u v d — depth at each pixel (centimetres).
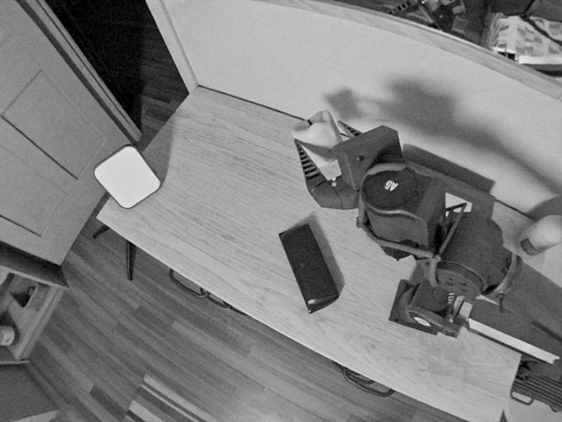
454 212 30.5
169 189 72.7
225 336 137.5
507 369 48.7
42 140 125.0
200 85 87.2
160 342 138.9
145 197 71.9
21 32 94.4
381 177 29.0
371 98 59.9
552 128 40.8
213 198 70.3
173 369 133.2
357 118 67.4
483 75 41.5
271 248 64.2
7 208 118.6
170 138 79.0
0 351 128.1
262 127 76.9
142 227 69.4
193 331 139.7
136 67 222.0
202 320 141.4
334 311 57.9
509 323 35.8
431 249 29.4
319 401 122.1
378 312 56.8
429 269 27.7
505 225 60.2
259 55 64.7
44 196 137.1
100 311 147.6
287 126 76.2
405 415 114.9
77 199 157.4
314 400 122.5
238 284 62.0
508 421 105.1
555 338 25.5
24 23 93.9
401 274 59.2
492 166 56.6
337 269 61.0
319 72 60.9
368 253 61.6
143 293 149.4
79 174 154.2
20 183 121.4
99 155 161.2
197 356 134.9
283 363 130.3
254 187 70.3
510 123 45.6
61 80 120.4
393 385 51.1
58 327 145.8
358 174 32.7
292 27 53.5
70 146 141.9
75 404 128.3
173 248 66.5
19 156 115.3
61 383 133.1
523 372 70.0
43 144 126.4
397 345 53.9
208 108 81.6
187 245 66.5
